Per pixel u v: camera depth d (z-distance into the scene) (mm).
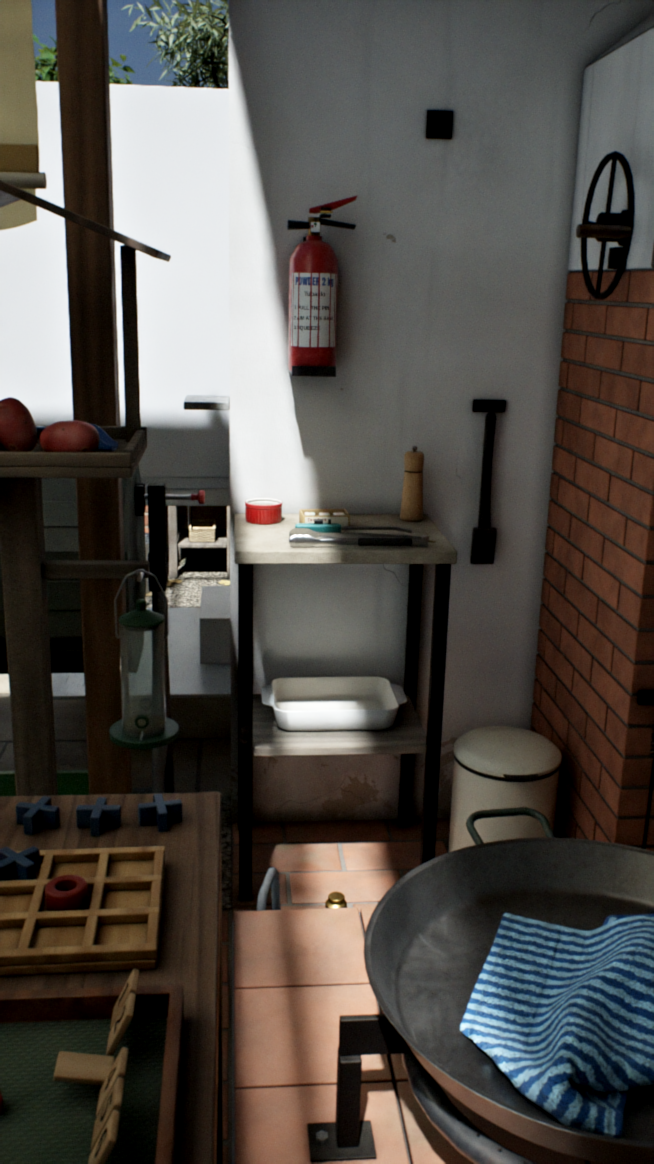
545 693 2684
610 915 1087
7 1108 848
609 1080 828
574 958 1007
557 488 2583
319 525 2352
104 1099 819
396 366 2529
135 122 2577
